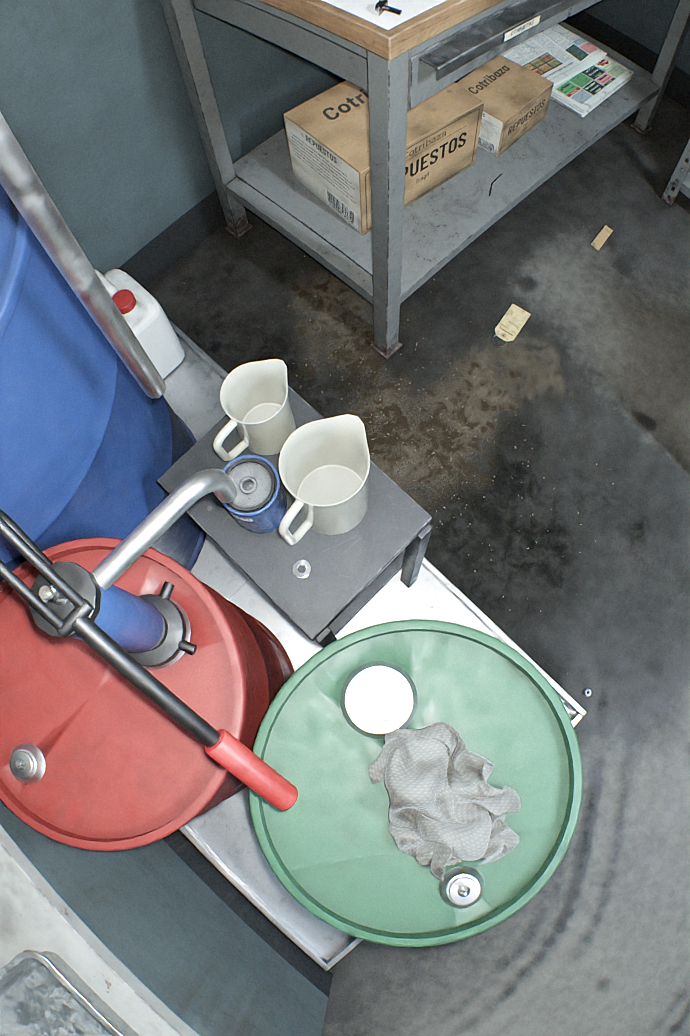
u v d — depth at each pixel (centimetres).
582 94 145.1
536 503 143.6
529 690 79.9
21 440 71.5
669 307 154.1
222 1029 74.6
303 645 138.3
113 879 89.9
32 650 83.5
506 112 132.2
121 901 86.1
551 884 124.6
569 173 165.1
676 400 148.1
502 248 159.3
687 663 134.0
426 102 123.5
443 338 153.8
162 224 147.8
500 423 148.2
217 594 101.3
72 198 121.0
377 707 79.8
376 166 96.1
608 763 130.1
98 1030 39.5
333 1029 118.7
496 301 155.7
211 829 130.0
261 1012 86.7
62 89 97.9
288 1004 95.6
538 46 148.7
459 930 72.1
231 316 157.5
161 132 124.8
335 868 75.8
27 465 74.8
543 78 135.2
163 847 115.1
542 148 143.5
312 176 135.8
